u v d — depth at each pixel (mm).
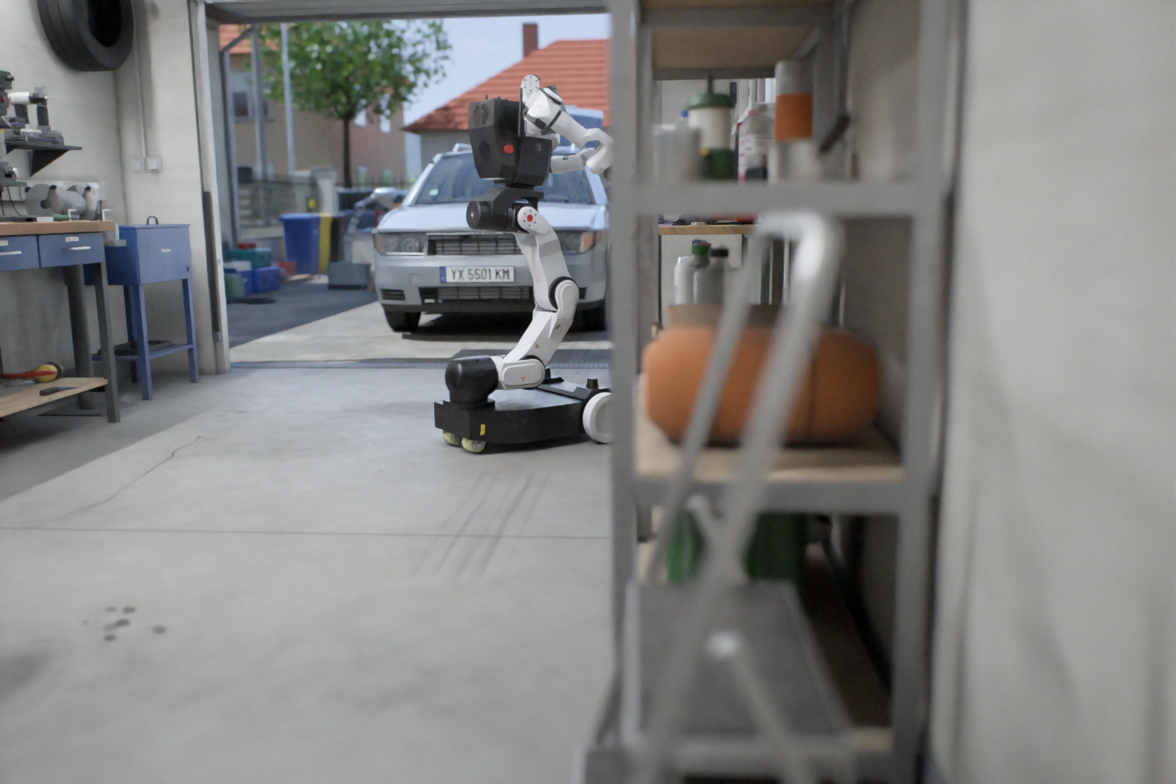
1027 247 1103
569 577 2614
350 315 9274
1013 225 1149
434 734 1837
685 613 1194
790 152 1623
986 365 1248
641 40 2322
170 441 4225
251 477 3636
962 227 1354
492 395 4234
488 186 9447
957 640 1369
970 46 1318
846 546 2253
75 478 3648
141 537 2974
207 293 5889
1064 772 991
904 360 1693
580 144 3542
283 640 2247
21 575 2669
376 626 2318
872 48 1976
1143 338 829
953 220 1398
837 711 964
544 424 3983
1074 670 968
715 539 853
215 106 12208
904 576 1474
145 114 5730
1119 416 873
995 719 1205
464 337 7572
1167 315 788
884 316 1856
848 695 1711
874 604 1936
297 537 2959
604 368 6028
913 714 1511
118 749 1795
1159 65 802
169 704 1958
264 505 3286
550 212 7397
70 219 4631
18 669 2115
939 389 1469
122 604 2464
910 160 1654
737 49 2898
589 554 2786
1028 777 1091
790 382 820
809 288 807
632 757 913
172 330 5947
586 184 8192
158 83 5692
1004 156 1181
